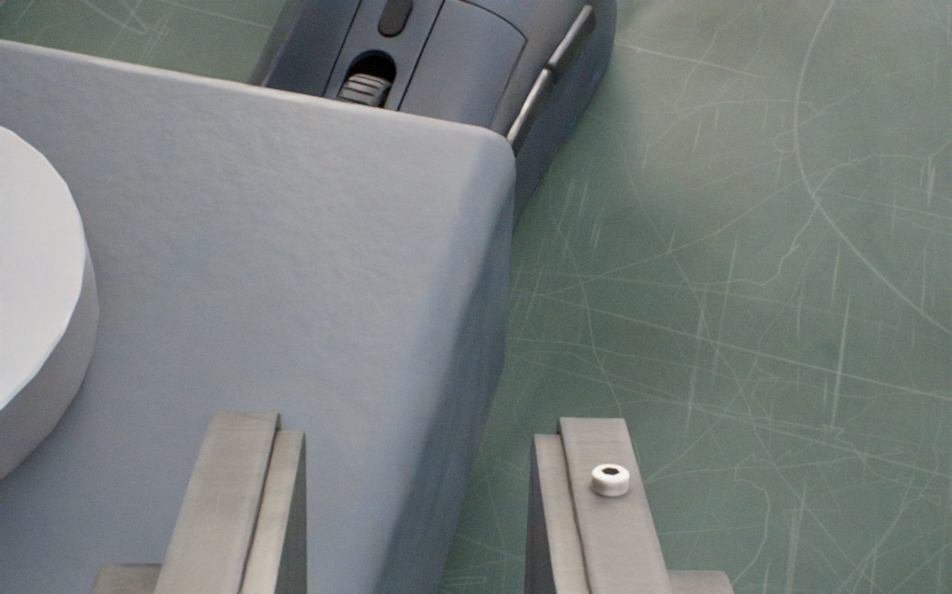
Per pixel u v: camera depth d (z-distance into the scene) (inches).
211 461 4.37
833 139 12.93
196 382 7.82
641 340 11.46
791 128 13.01
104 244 8.41
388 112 9.20
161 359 7.90
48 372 7.37
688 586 4.42
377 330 8.07
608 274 11.87
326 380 7.85
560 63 11.86
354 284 8.27
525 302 11.66
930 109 13.21
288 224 8.55
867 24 13.93
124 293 8.18
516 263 11.92
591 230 12.17
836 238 12.19
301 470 4.64
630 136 12.88
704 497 10.57
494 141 9.07
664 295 11.75
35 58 9.38
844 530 10.43
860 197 12.50
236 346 7.97
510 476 10.63
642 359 11.34
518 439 10.84
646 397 11.11
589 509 4.17
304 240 8.47
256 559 3.96
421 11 11.48
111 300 8.15
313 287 8.25
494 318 9.56
